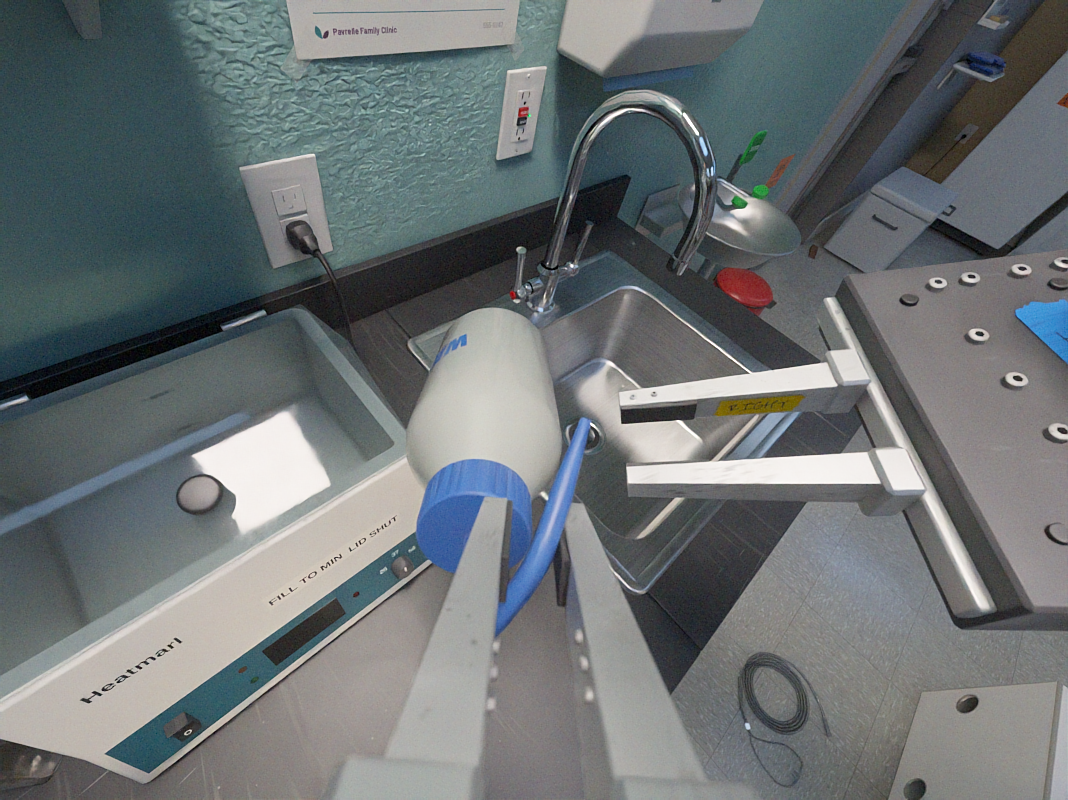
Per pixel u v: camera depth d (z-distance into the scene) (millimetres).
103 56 340
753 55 970
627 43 536
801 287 2665
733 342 808
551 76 640
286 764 375
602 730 63
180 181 427
